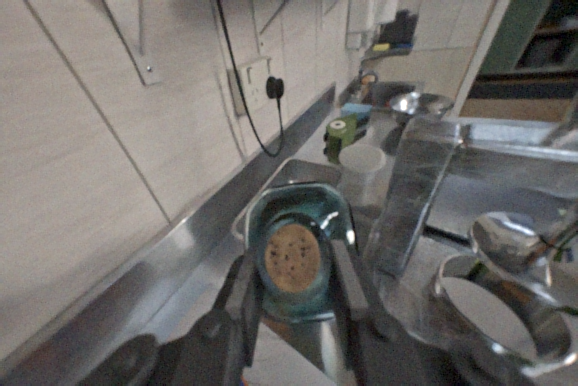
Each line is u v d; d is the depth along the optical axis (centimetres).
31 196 22.2
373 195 49.0
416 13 136.8
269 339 29.8
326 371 26.8
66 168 23.7
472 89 321.4
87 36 23.0
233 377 5.8
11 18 19.3
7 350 23.7
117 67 25.4
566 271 19.3
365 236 40.7
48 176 22.8
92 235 26.9
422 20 136.9
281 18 49.6
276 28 48.7
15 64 19.9
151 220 32.6
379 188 50.5
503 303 28.0
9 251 22.0
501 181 18.3
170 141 32.4
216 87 37.5
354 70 114.5
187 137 34.7
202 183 39.4
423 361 5.1
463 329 25.2
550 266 19.7
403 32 121.5
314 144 70.5
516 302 28.0
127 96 26.7
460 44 133.9
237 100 41.1
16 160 20.9
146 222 32.1
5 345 23.5
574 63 290.5
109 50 24.5
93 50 23.5
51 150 22.5
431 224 38.9
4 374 22.4
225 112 40.5
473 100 295.1
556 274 19.3
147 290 32.5
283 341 29.4
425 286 30.5
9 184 21.0
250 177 48.5
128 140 27.7
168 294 36.0
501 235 22.3
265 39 46.2
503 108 267.3
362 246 39.2
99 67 24.1
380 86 119.0
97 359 29.0
